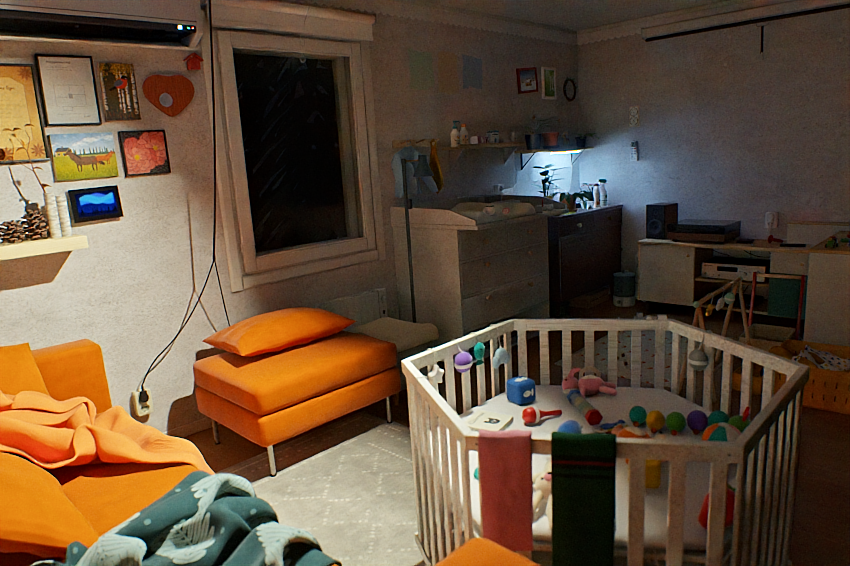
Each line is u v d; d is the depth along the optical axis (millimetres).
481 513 1335
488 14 4335
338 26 3377
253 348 2704
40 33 2390
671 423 1712
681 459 1198
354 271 3717
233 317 3174
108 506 1623
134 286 2798
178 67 2838
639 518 1250
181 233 2933
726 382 1823
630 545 1267
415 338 3251
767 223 4370
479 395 2088
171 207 2885
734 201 4544
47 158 2474
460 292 3572
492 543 963
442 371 1899
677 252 4490
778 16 4036
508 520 1303
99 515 1580
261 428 2465
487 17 4331
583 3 4193
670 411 1870
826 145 4048
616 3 4241
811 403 2863
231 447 2889
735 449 1168
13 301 2453
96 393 2304
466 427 1336
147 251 2825
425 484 1764
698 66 4537
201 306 3042
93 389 2295
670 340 4029
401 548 2037
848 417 2744
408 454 2697
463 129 4150
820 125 4050
